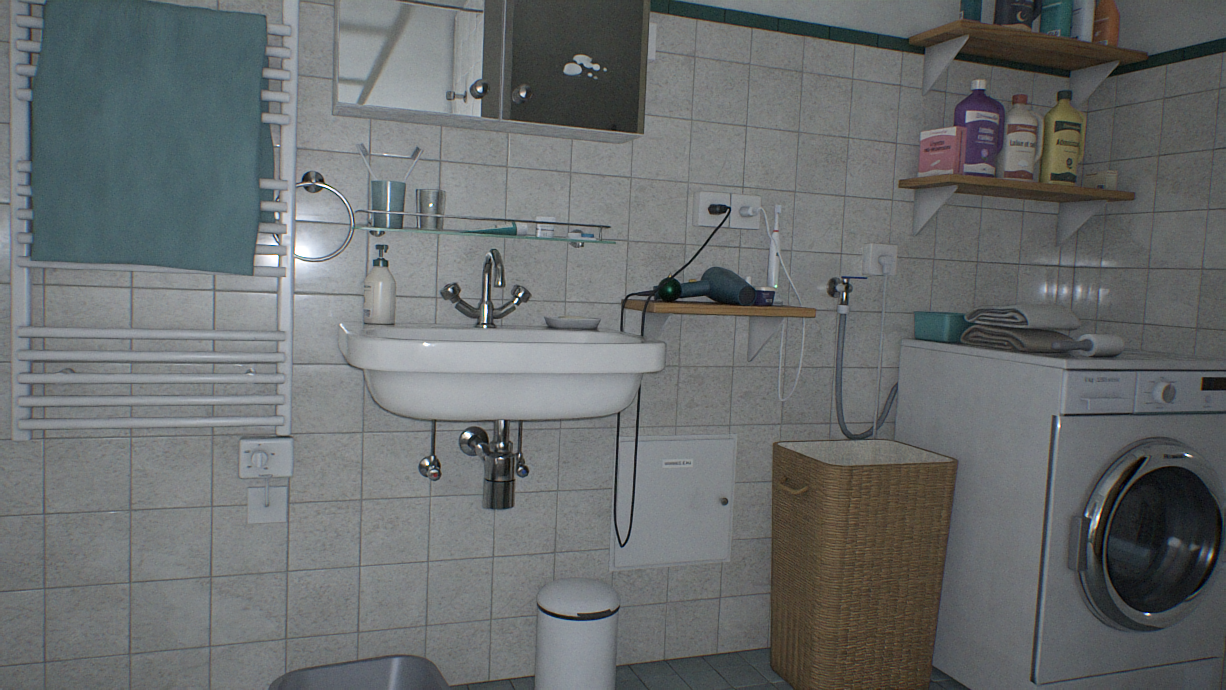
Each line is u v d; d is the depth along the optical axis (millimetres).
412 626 2063
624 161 2145
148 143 1693
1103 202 2483
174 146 1709
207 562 1896
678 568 2292
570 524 2177
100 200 1672
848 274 2395
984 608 2141
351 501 1990
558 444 2149
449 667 2102
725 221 2213
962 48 2403
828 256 2368
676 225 2207
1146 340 2445
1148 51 2456
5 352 1734
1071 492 1976
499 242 2056
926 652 2159
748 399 2321
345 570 1998
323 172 1909
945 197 2329
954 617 2236
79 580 1814
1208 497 2080
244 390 1892
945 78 2450
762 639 2400
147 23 1673
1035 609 1997
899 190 2429
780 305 2203
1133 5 2502
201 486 1879
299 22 1867
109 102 1665
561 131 1979
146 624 1864
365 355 1555
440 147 1992
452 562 2083
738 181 2256
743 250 2278
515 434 2109
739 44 2224
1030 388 2021
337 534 1985
